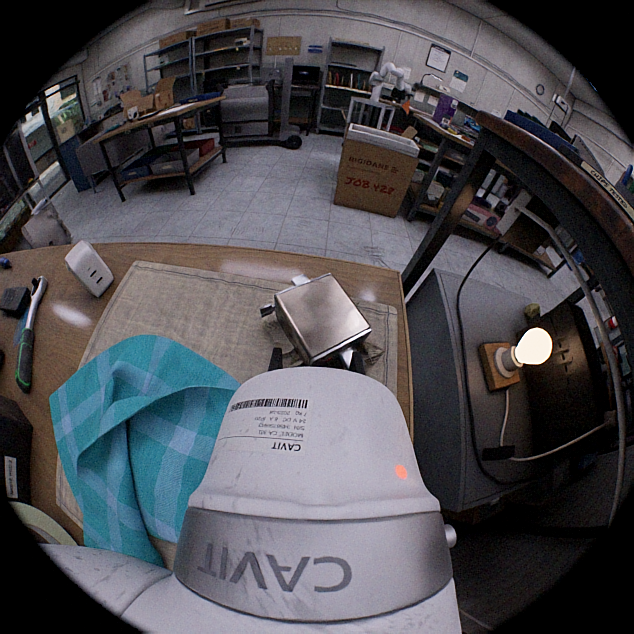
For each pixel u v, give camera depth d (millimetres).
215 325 153
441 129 916
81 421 94
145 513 71
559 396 231
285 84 1489
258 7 787
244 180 1637
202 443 103
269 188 1587
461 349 354
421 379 443
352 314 136
